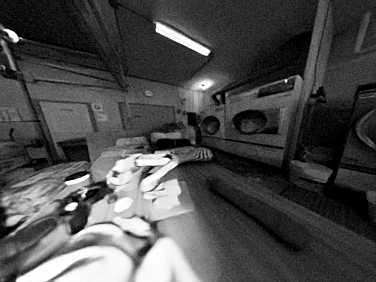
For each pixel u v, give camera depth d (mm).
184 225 228
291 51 1667
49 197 505
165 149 755
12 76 938
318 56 1242
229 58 2063
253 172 1411
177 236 206
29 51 1709
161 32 1374
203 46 1690
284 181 1176
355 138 800
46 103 2029
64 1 407
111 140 1303
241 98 1676
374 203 685
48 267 134
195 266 162
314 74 1285
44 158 2125
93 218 253
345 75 1532
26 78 1009
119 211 270
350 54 1477
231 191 284
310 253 173
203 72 2590
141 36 1491
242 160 1826
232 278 148
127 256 147
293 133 1339
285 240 186
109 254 141
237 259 168
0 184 551
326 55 1542
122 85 1257
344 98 1565
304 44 1749
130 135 1473
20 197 436
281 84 1196
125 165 258
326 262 161
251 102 1539
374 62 1337
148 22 1292
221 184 318
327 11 1096
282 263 162
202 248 185
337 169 934
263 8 1175
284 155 1328
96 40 1021
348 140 829
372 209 652
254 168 1533
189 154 575
